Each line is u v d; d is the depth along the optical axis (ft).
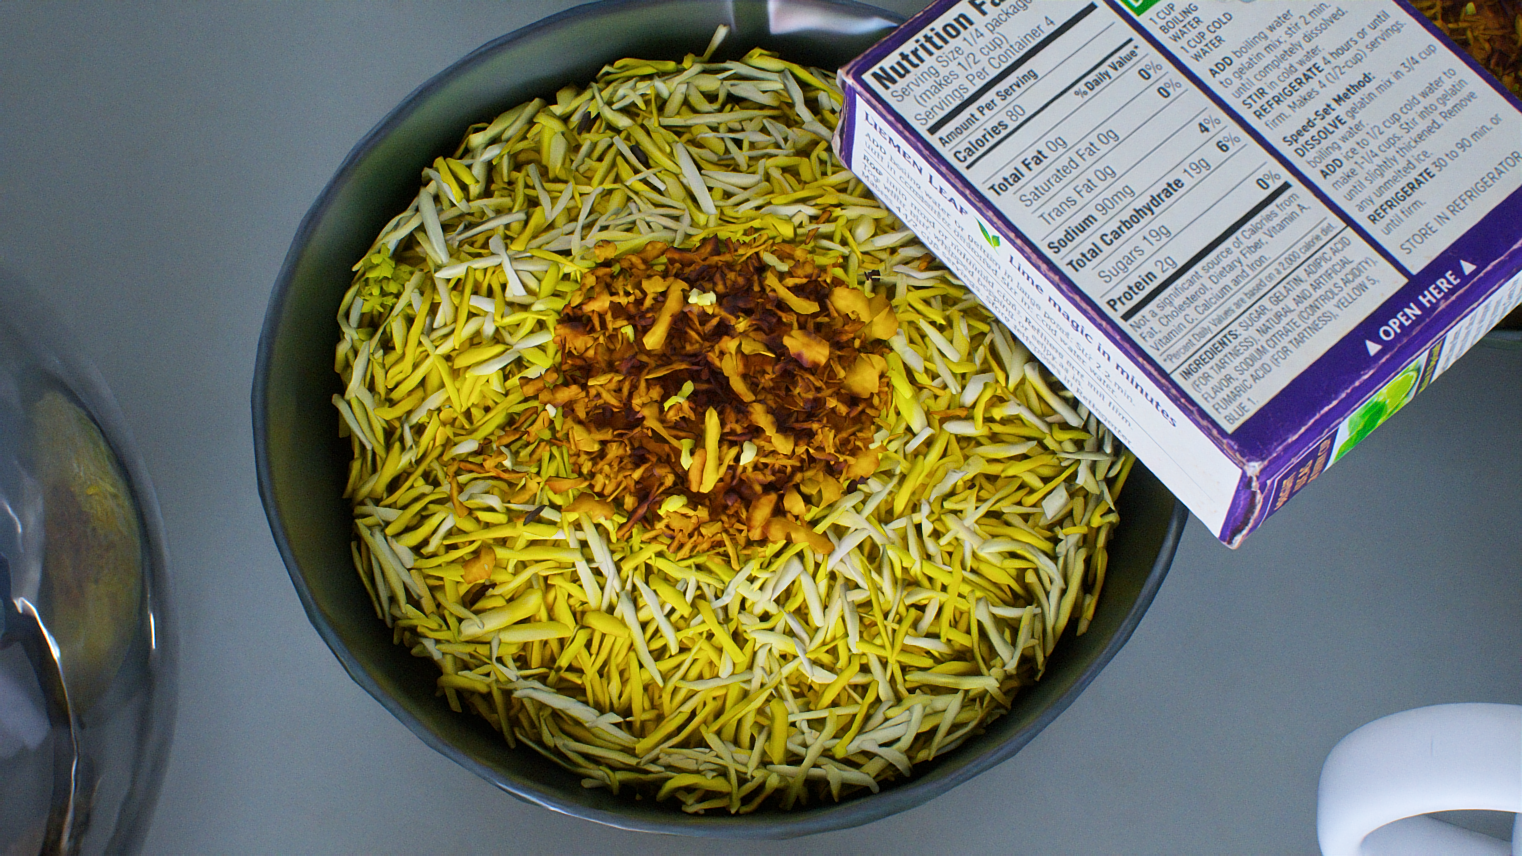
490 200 1.728
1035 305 1.628
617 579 1.637
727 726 1.626
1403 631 1.821
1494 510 1.850
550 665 1.653
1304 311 1.581
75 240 1.916
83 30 1.972
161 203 1.926
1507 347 1.711
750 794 1.663
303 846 1.771
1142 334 1.578
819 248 1.702
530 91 1.773
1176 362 1.572
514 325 1.690
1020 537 1.660
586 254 1.698
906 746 1.613
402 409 1.704
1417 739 1.507
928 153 1.618
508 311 1.691
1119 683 1.809
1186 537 1.844
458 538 1.657
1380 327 1.578
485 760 1.603
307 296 1.710
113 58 1.964
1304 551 1.840
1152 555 1.642
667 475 1.638
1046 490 1.677
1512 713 1.501
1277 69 1.636
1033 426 1.687
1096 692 1.807
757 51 1.765
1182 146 1.618
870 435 1.653
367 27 1.973
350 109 1.951
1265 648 1.817
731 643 1.623
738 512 1.642
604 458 1.647
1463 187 1.608
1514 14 1.746
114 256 1.912
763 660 1.625
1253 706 1.804
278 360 1.685
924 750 1.623
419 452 1.699
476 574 1.650
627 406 1.655
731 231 1.704
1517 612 1.826
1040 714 1.603
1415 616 1.825
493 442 1.679
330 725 1.798
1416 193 1.607
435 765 1.789
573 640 1.639
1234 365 1.571
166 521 1.846
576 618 1.653
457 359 1.692
